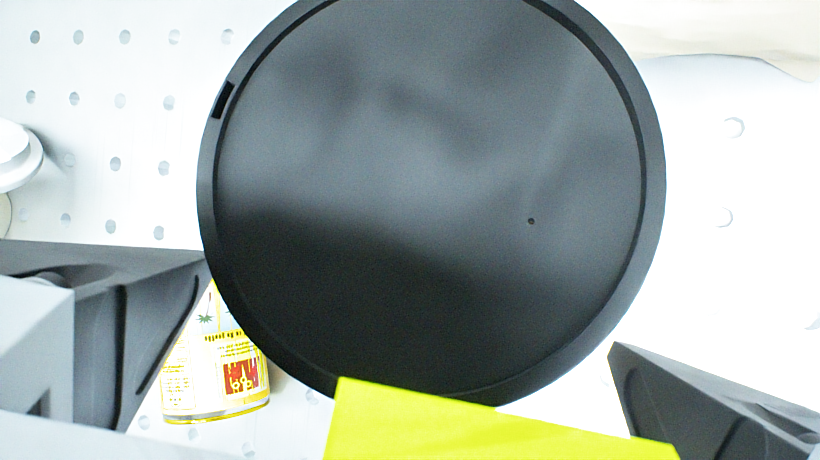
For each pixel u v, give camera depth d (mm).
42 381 68
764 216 354
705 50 312
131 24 509
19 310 66
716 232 363
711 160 363
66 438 51
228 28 477
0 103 563
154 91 502
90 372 81
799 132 348
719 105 361
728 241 361
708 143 364
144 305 96
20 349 62
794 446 81
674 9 299
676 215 370
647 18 306
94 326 79
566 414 394
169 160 498
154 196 504
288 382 463
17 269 81
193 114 490
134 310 92
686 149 368
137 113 509
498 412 51
